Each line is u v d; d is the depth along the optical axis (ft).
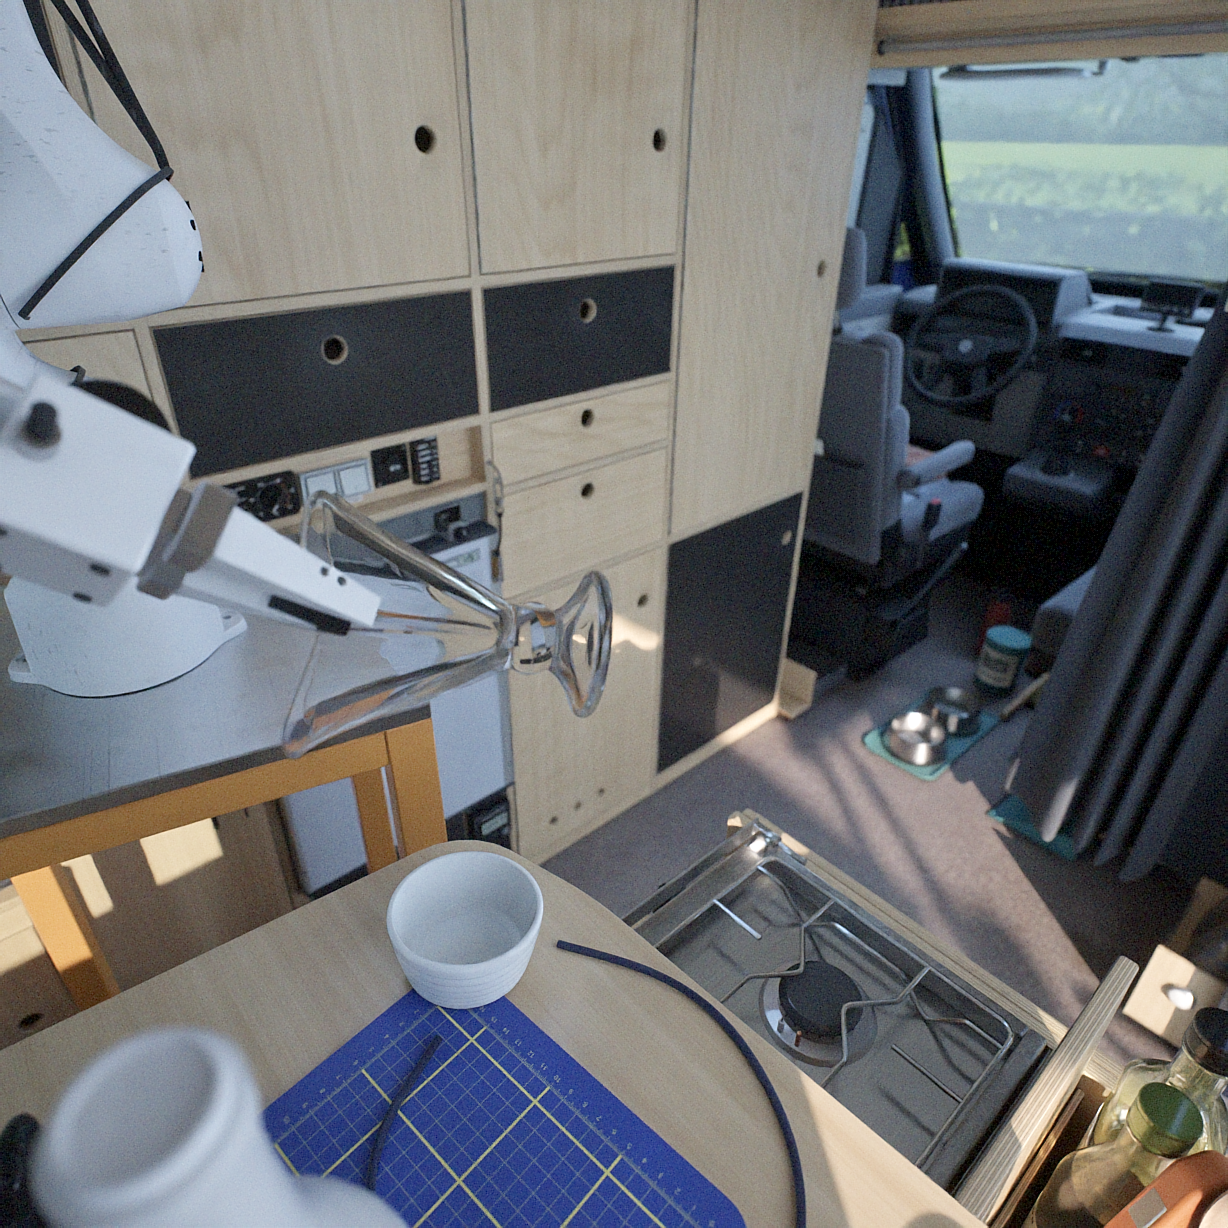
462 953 1.608
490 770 5.196
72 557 0.821
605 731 6.031
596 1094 1.399
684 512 5.648
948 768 7.126
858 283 6.151
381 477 4.104
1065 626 6.147
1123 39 4.374
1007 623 8.401
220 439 3.408
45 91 1.716
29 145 1.684
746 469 5.931
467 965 1.443
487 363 4.127
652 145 4.279
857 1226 1.241
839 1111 1.387
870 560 7.434
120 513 0.821
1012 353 8.299
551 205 4.019
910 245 10.099
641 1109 1.386
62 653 2.181
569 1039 1.491
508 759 5.264
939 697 7.834
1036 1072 1.986
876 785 6.930
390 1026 1.501
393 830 4.828
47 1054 1.457
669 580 5.835
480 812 5.394
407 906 1.609
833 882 2.478
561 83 3.804
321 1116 1.363
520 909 1.656
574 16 3.719
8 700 2.196
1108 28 4.206
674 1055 1.468
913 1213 1.257
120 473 0.827
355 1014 1.529
